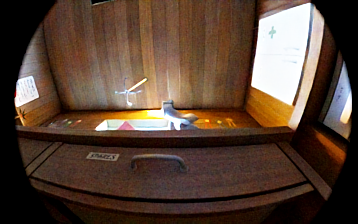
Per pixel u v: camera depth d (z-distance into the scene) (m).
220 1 1.364
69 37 1.473
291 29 0.696
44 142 0.342
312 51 0.263
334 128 0.252
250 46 1.614
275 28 0.860
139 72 1.766
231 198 0.222
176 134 0.356
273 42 0.918
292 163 0.273
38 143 0.332
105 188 0.227
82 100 1.929
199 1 1.370
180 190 0.234
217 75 1.801
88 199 0.202
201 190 0.233
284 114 1.102
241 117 1.739
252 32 1.528
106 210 0.198
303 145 0.346
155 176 0.264
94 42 1.545
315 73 0.265
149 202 0.213
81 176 0.245
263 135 0.349
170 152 0.336
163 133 0.361
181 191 0.231
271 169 0.266
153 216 0.200
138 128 1.737
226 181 0.249
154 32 1.536
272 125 1.291
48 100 1.654
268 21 0.929
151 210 0.199
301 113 0.325
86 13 1.353
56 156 0.291
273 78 0.976
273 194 0.211
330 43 0.228
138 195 0.220
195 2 1.376
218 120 1.652
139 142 0.352
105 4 1.329
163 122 1.726
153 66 1.734
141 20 1.461
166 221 0.296
